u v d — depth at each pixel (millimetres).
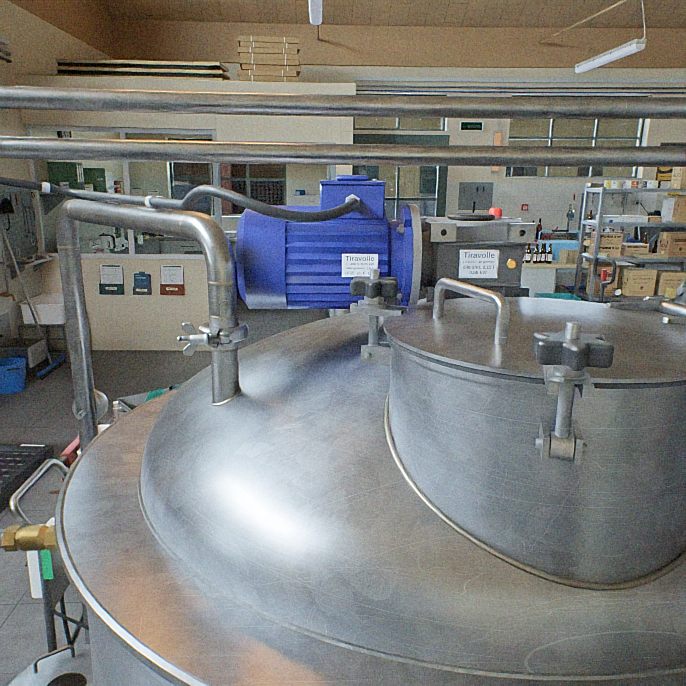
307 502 684
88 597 693
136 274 6560
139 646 623
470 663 598
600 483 577
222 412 864
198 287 6639
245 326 875
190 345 838
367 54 9021
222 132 6260
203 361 6425
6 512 3594
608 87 9230
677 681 593
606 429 564
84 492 915
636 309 811
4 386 5412
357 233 921
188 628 648
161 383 5752
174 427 895
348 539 645
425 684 582
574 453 529
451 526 634
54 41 6947
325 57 9013
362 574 626
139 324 6719
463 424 609
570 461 574
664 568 616
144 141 1194
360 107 1182
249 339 7282
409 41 8996
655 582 611
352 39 8966
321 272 918
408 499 662
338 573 634
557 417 531
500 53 9076
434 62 9076
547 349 501
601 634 593
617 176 9738
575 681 589
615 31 9057
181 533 756
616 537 593
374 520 651
